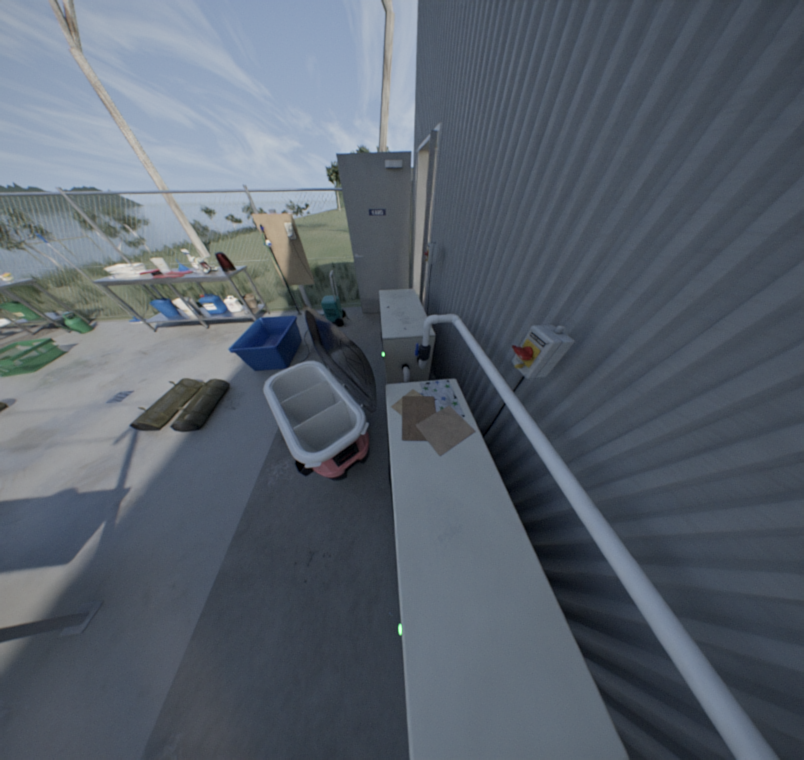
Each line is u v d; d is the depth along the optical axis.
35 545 1.276
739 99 0.299
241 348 2.218
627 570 0.381
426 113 1.872
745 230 0.303
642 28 0.407
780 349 0.294
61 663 0.946
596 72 0.490
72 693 0.887
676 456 0.412
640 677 0.511
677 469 0.397
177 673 0.921
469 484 0.685
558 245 0.631
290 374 1.550
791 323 0.285
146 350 2.951
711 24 0.326
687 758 0.424
